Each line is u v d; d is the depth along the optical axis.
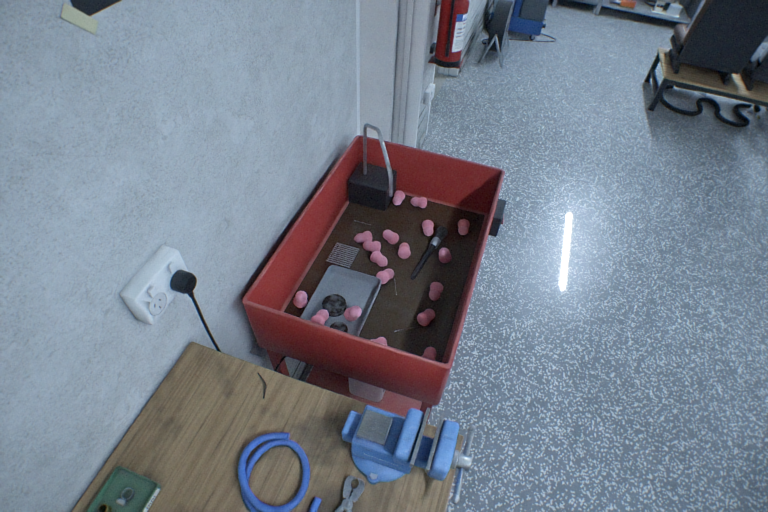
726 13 2.855
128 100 0.637
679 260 2.439
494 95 3.507
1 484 0.597
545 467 1.684
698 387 1.933
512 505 1.590
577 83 3.736
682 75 3.323
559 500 1.607
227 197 0.964
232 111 0.892
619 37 4.482
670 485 1.654
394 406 1.634
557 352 2.020
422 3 2.147
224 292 1.064
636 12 4.724
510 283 2.269
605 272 2.351
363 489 0.785
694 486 1.654
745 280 2.367
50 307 0.605
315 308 1.299
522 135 3.155
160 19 0.648
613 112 3.455
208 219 0.919
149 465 0.796
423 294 1.357
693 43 3.093
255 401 0.889
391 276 1.368
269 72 0.980
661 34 4.630
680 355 2.037
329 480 0.800
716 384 1.946
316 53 1.168
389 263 1.430
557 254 2.418
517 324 2.109
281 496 0.777
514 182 2.802
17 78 0.479
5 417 0.579
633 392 1.905
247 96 0.926
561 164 2.957
